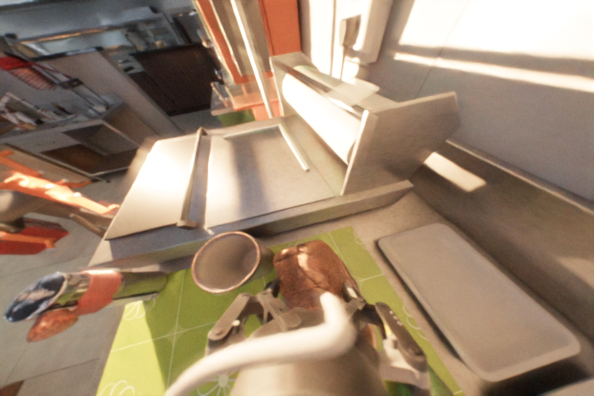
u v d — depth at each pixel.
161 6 3.637
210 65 2.730
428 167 0.298
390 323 0.114
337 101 0.170
